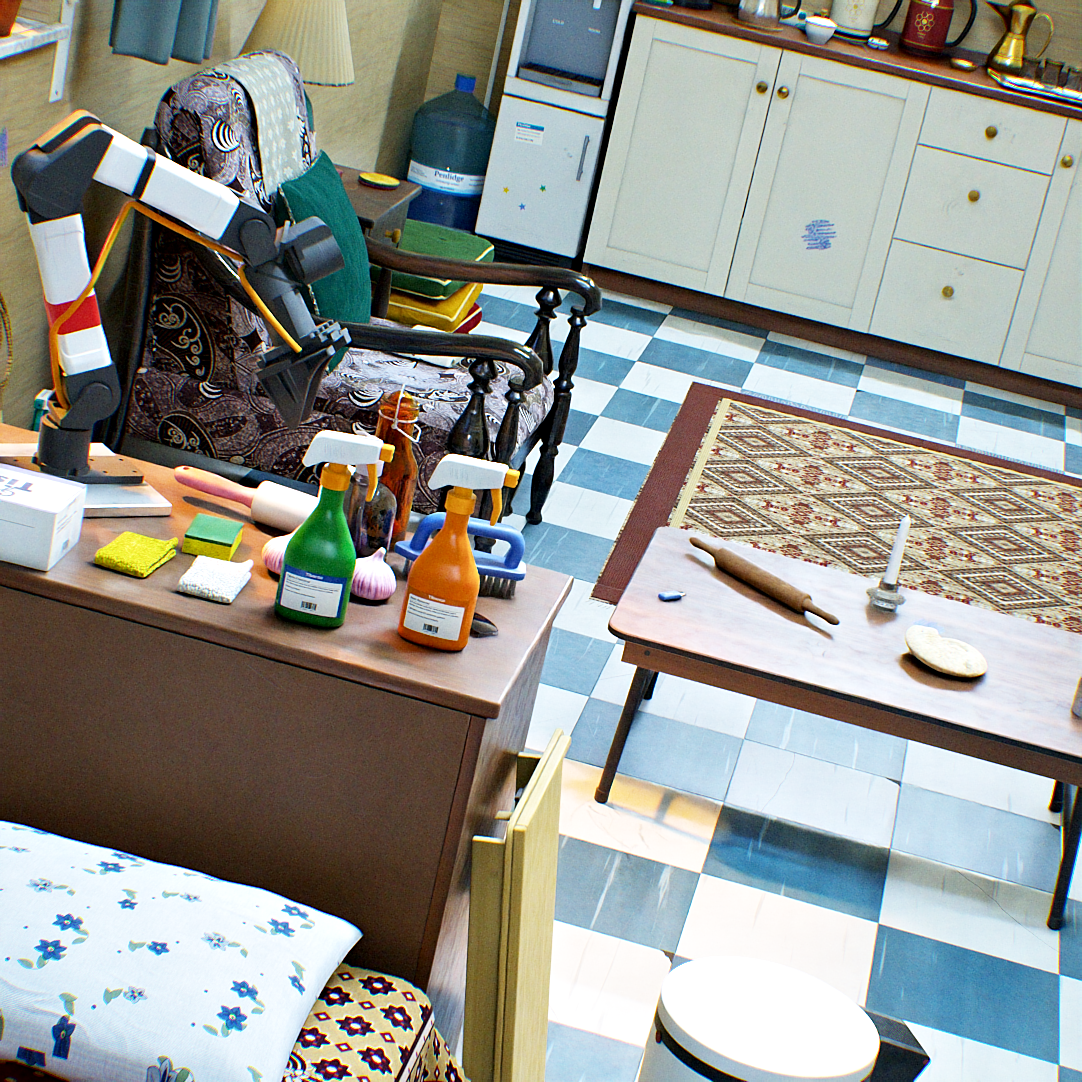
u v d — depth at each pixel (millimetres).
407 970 2981
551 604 3178
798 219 7643
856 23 7702
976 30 7821
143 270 5012
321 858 2959
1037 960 4248
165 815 2981
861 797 4711
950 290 7579
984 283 7586
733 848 4400
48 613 2934
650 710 4883
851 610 4645
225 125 4979
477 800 2985
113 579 2963
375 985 2899
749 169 7619
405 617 2967
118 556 2987
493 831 3240
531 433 5357
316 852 2958
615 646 5149
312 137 5481
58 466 3162
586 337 7291
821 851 4462
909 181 7540
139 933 2657
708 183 7662
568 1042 3695
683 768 4666
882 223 7591
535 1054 3344
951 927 4295
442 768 2897
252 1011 2603
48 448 3158
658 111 7627
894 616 4663
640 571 4604
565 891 4125
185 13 4934
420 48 7955
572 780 4519
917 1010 4002
